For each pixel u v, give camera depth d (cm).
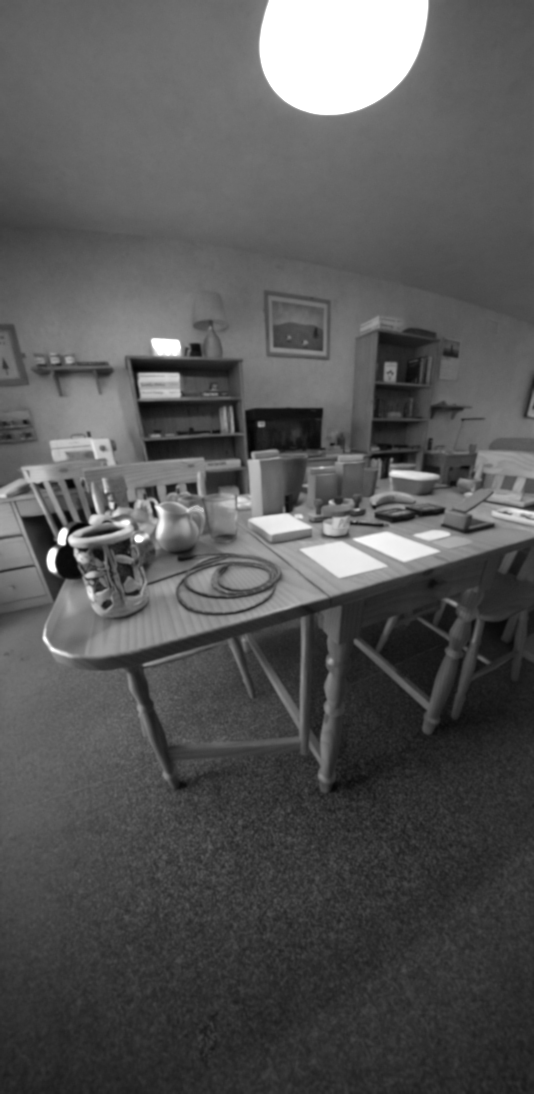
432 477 102.6
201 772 90.2
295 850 70.6
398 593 57.8
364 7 45.0
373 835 72.5
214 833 74.7
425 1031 40.4
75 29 65.0
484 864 64.0
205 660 137.9
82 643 35.4
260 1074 37.2
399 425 310.3
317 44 50.2
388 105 94.1
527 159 112.0
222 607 41.8
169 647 35.6
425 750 92.9
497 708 105.1
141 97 88.0
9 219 141.8
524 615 103.4
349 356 262.6
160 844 72.4
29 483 170.2
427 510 79.8
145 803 81.9
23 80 75.2
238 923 57.9
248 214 162.6
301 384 255.7
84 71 75.9
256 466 75.7
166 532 58.0
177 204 150.2
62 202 137.1
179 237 180.4
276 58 49.3
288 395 255.0
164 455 231.6
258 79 84.8
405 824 74.2
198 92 88.5
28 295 164.8
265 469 76.6
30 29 63.9
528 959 47.1
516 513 79.1
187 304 200.6
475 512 82.7
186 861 69.0
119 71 77.6
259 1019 44.0
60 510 169.9
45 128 94.0
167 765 79.2
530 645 130.0
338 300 239.3
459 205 150.7
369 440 270.7
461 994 44.4
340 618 53.2
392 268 227.4
